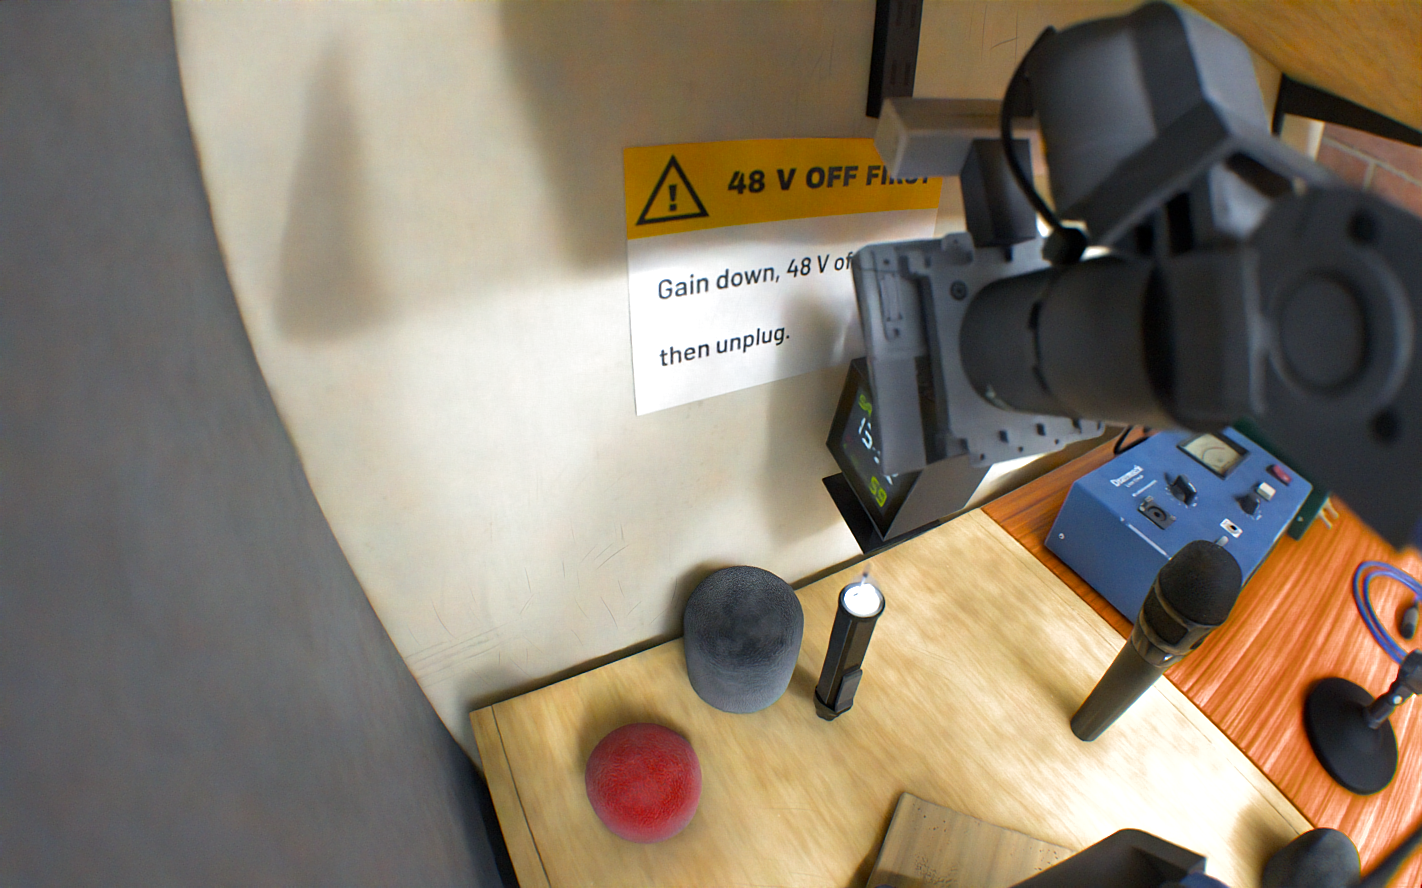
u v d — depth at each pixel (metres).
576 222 0.268
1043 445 0.250
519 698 0.403
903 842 0.315
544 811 0.336
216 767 0.096
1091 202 0.140
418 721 0.312
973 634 0.456
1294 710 0.359
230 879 0.080
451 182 0.231
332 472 0.272
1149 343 0.134
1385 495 0.071
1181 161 0.112
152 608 0.094
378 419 0.271
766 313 0.347
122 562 0.087
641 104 0.250
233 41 0.156
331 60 0.180
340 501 0.283
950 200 0.368
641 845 0.323
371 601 0.325
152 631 0.091
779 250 0.327
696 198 0.287
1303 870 0.218
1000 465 0.601
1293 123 0.591
